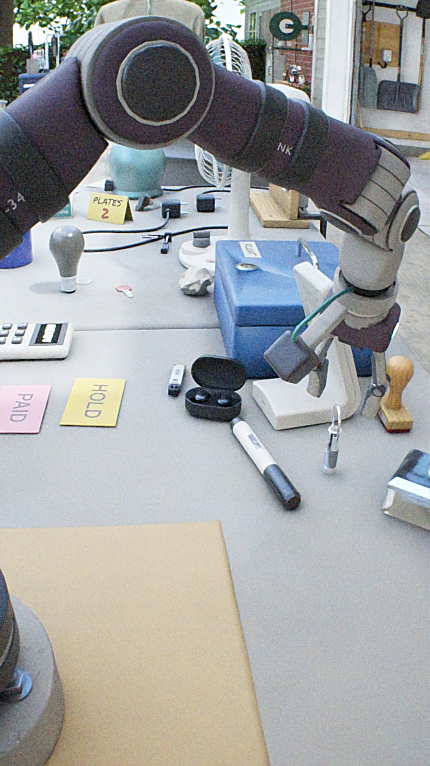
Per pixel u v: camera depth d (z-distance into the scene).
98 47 0.235
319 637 0.457
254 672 0.429
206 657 0.440
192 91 0.253
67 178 0.257
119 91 0.241
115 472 0.626
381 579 0.509
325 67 6.038
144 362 0.822
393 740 0.375
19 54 9.523
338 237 3.897
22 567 0.508
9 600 0.347
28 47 9.449
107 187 1.574
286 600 0.490
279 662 0.437
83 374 0.791
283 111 0.290
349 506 0.590
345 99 6.144
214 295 0.984
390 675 0.424
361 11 5.720
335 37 5.833
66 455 0.647
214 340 0.881
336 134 0.310
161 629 0.461
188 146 1.823
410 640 0.451
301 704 0.405
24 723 0.332
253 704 0.405
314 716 0.396
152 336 0.887
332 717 0.394
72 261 0.982
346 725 0.388
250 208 1.501
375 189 0.330
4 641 0.328
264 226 1.359
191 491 0.605
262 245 0.939
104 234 1.296
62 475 0.618
